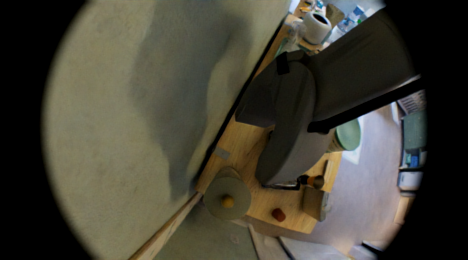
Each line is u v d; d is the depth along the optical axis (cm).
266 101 16.9
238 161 41.4
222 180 19.1
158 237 21.8
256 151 42.3
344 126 32.2
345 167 130.9
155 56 6.8
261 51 46.9
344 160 132.8
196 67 12.2
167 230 28.7
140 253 14.0
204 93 17.7
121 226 8.9
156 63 7.2
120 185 8.0
